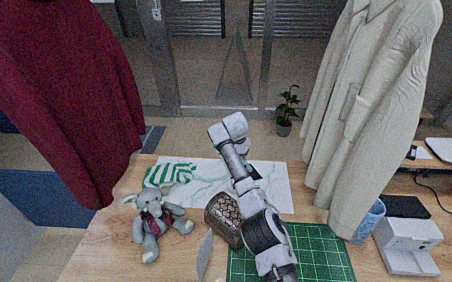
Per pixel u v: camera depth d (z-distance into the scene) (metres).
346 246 0.882
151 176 1.125
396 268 0.787
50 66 0.622
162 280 0.795
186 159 1.252
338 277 0.797
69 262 0.843
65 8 0.663
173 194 1.074
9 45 0.512
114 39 0.869
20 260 1.713
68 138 0.686
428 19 0.411
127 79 0.969
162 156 1.273
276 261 0.518
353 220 0.689
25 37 0.550
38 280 1.629
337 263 0.832
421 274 0.788
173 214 0.947
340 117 0.718
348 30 0.651
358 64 0.605
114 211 1.007
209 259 0.848
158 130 2.963
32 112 0.550
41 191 1.498
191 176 1.119
